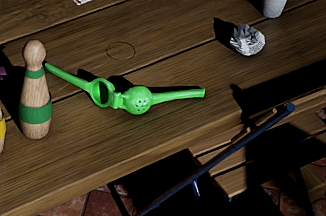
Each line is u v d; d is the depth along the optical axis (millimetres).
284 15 1914
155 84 1735
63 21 1875
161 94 1665
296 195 2511
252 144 2031
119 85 1729
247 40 1780
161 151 1625
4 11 1890
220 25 1880
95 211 2472
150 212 2477
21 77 1662
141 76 1751
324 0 1960
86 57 1788
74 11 1899
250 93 1725
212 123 1662
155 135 1631
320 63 1799
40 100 1539
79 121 1651
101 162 1576
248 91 1729
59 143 1607
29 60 1473
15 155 1581
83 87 1683
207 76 1758
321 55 1818
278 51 1823
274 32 1869
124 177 2570
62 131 1630
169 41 1835
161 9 1915
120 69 1764
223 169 1972
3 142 1569
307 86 1769
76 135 1624
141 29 1861
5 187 1525
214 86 1736
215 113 1680
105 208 2481
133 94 1627
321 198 2540
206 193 2537
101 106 1672
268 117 1605
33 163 1569
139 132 1635
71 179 1544
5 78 1658
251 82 1749
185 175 2584
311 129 2074
